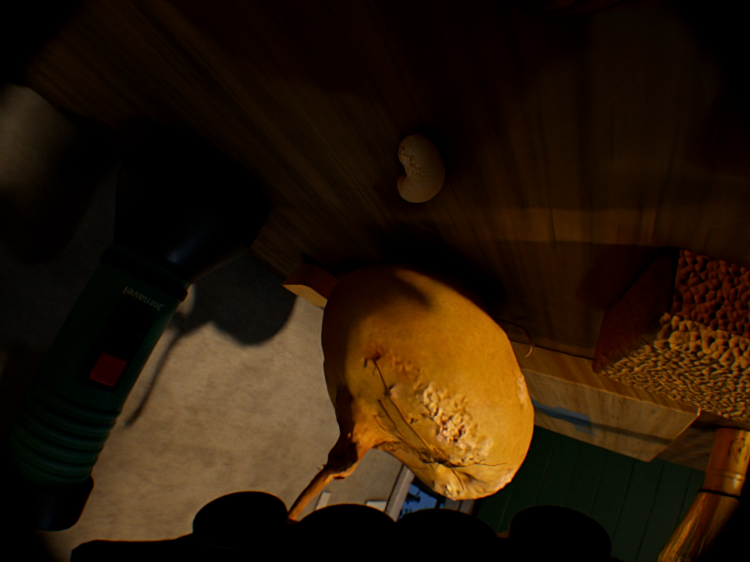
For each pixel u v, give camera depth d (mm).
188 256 181
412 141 105
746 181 72
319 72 103
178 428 331
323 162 147
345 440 157
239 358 374
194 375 336
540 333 217
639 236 107
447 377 143
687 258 101
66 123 221
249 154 166
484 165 111
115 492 288
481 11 69
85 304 163
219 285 341
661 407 188
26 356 225
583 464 1231
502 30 71
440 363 144
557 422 375
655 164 83
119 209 174
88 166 238
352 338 156
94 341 159
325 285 276
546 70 75
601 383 209
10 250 209
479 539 53
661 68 62
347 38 89
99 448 169
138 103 163
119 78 148
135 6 103
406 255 196
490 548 51
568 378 220
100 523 279
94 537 275
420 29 79
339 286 184
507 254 152
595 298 153
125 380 172
